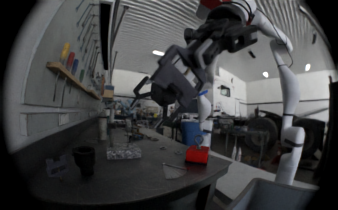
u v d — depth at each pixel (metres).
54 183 0.123
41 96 0.195
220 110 4.125
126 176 0.269
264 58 5.895
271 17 2.462
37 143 0.149
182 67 0.260
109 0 0.466
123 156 0.390
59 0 0.125
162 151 0.539
